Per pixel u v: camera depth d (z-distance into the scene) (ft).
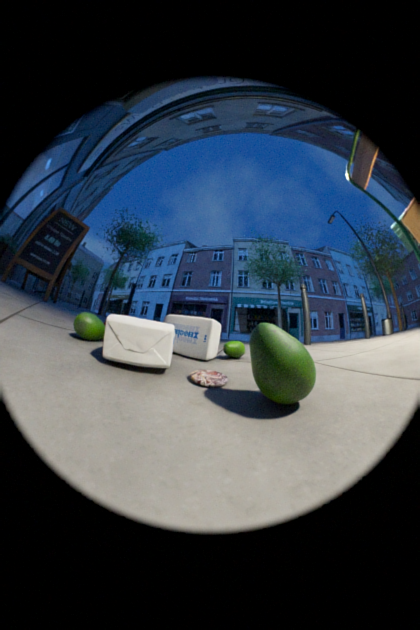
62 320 0.509
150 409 0.167
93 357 0.290
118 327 0.340
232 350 0.954
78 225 1.489
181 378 0.407
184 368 0.553
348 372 0.261
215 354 0.899
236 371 0.599
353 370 0.252
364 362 0.264
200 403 0.242
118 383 0.218
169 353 0.417
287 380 0.189
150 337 0.390
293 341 0.248
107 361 0.325
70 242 1.377
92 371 0.200
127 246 12.848
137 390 0.227
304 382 0.173
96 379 0.177
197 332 0.855
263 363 0.246
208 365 0.692
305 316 4.057
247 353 1.472
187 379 0.409
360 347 0.800
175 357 0.772
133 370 0.351
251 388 0.359
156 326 0.417
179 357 0.798
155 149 5.542
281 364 0.213
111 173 5.181
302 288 4.442
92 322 0.449
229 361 0.881
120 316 0.385
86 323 0.407
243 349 1.013
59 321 0.432
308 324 3.865
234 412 0.206
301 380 0.177
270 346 0.258
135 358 0.343
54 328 0.267
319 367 0.502
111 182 9.187
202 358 0.777
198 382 0.363
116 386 0.199
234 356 0.980
